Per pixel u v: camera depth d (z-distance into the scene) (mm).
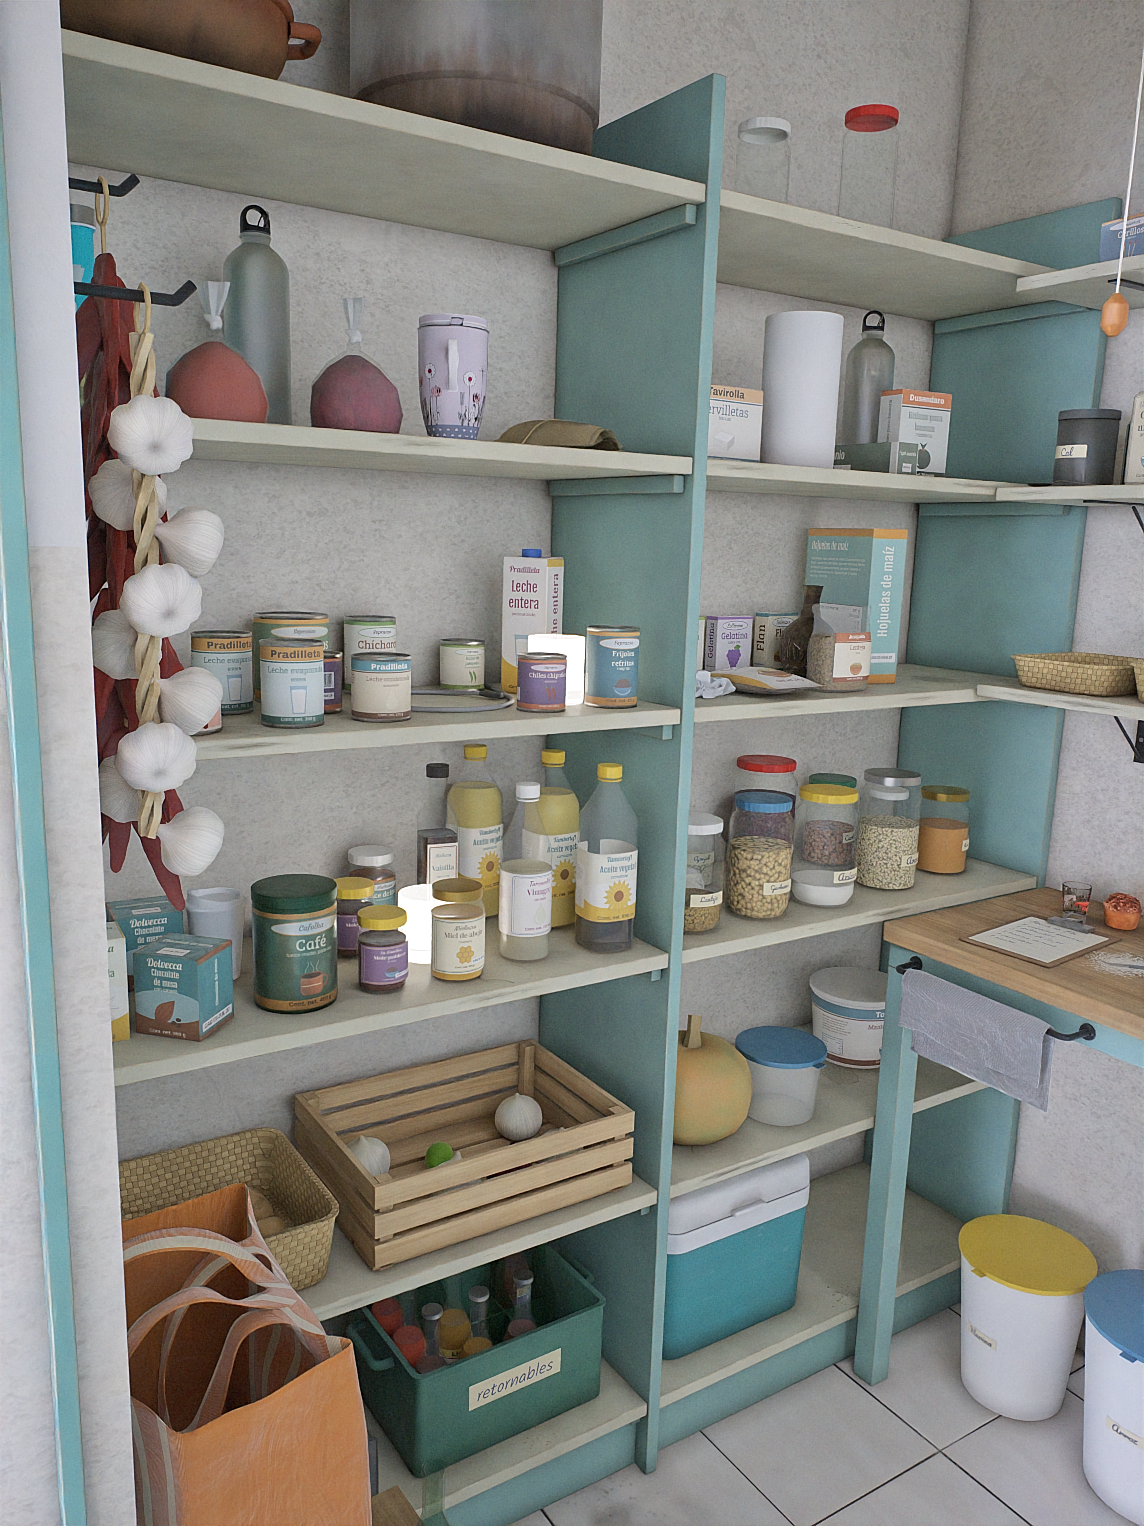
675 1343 1940
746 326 2017
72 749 755
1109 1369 1795
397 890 1845
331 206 1575
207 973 1366
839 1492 1851
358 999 1502
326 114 1230
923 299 2050
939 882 2108
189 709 831
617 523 1723
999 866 2227
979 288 1952
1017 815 2190
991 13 2127
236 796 1675
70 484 727
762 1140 1937
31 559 722
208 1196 1302
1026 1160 2268
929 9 2112
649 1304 1822
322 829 1757
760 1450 1932
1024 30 2074
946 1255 2261
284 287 1441
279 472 1625
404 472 1725
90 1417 844
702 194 1500
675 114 1539
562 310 1798
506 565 1700
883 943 2497
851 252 1738
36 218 691
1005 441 2146
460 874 1806
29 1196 792
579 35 1395
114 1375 849
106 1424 852
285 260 1578
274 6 1246
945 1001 1790
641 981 1768
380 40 1369
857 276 1891
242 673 1462
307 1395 1028
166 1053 1331
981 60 2152
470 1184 1675
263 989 1451
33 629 717
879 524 2278
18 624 710
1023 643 2149
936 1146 2421
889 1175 2006
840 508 2214
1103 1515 1822
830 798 1902
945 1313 2294
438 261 1695
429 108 1361
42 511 721
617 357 1690
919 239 1718
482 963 1585
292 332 1600
